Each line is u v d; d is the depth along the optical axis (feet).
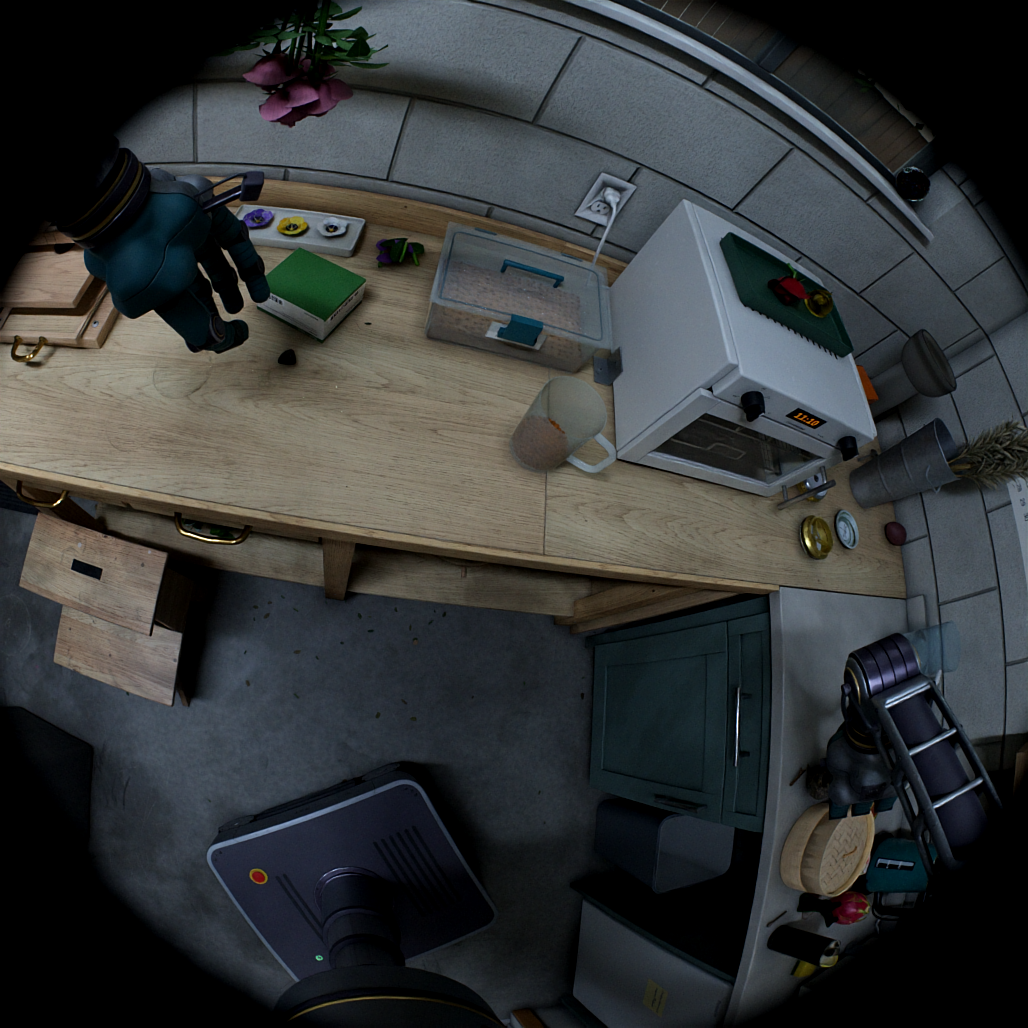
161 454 1.869
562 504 2.532
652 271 2.559
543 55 1.619
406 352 2.485
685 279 2.235
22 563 3.396
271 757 4.010
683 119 1.912
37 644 3.260
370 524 2.155
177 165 1.969
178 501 1.849
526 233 2.797
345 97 1.032
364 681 4.602
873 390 3.030
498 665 5.139
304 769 4.092
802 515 3.234
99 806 3.021
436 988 1.394
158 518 3.851
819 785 2.440
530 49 1.585
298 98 0.961
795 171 2.069
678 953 2.734
